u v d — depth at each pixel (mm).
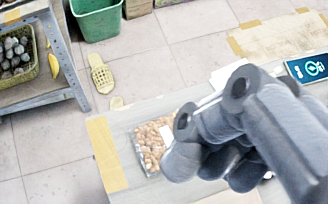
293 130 69
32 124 1404
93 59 1543
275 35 1688
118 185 586
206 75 1559
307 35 1710
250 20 1725
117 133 630
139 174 598
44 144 1369
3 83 1097
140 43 1616
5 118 1406
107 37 1597
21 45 1149
